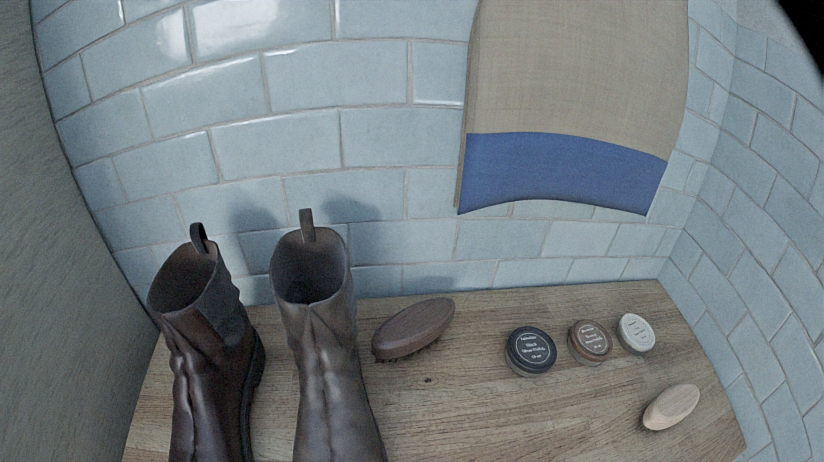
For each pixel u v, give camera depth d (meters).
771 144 0.165
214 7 0.223
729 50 0.160
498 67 0.236
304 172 0.380
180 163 0.350
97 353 0.379
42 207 0.268
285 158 0.363
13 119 0.185
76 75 0.231
